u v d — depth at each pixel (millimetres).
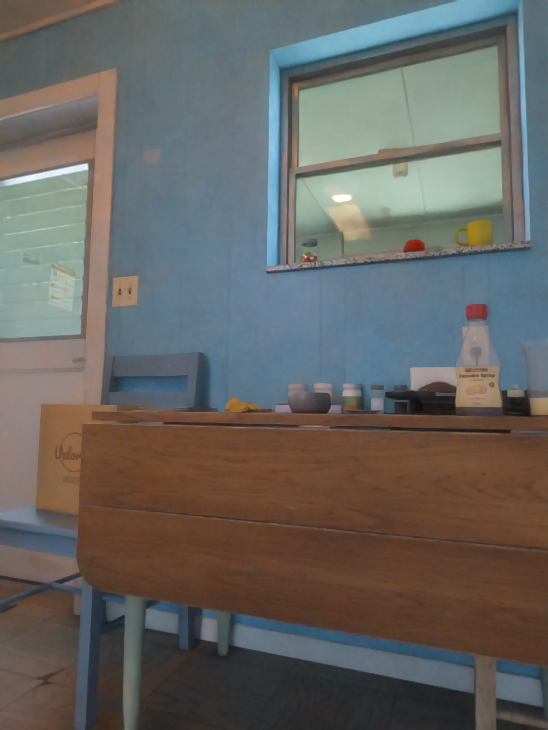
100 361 1879
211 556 944
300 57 1789
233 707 1263
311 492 886
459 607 785
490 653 764
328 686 1365
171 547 976
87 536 1048
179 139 1858
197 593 947
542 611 745
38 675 1401
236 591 919
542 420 792
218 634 1537
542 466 762
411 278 1507
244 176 1745
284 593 887
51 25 2151
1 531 1355
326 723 1202
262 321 1670
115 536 1024
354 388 1448
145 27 1965
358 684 1377
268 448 923
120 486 1031
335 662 1472
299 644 1515
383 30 1657
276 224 1781
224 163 1779
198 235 1790
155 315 1824
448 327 1456
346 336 1562
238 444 945
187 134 1847
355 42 1713
